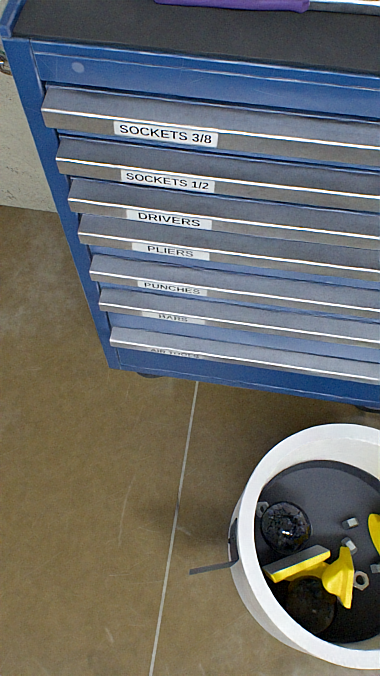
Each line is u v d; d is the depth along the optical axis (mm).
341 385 1108
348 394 1144
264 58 494
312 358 1001
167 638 1151
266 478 1021
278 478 1232
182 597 1181
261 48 499
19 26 513
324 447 1116
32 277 1502
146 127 541
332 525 1195
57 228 1566
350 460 1182
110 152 605
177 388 1370
